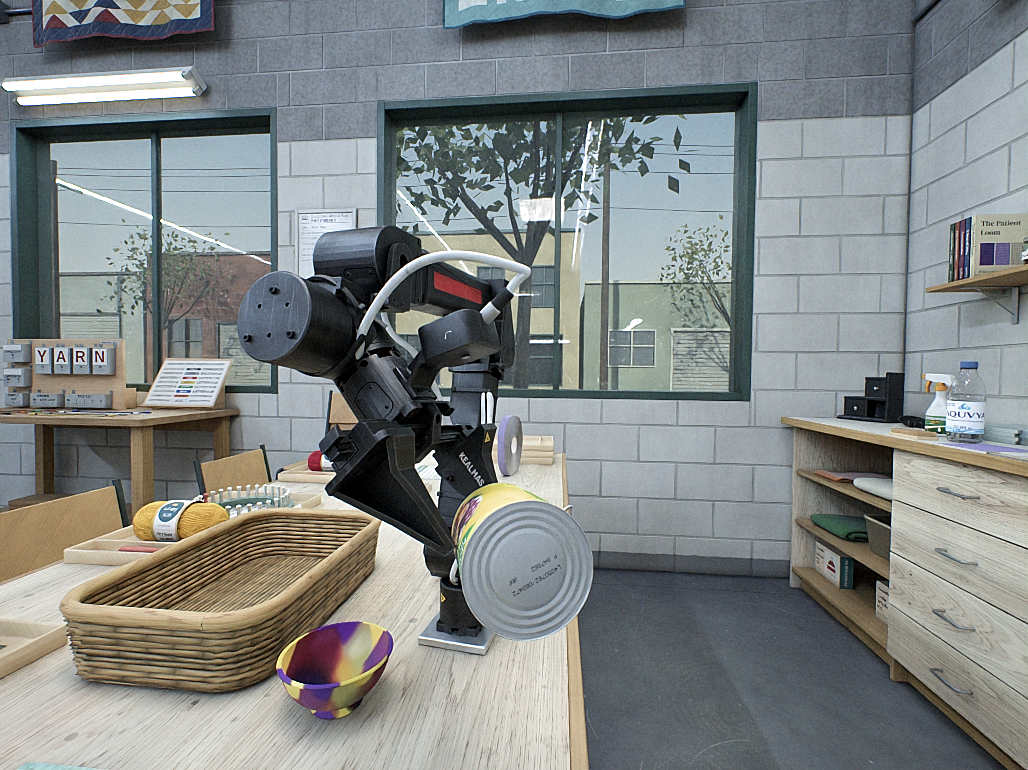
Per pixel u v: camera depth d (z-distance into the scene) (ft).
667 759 4.193
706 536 8.098
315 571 1.832
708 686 5.187
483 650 1.757
